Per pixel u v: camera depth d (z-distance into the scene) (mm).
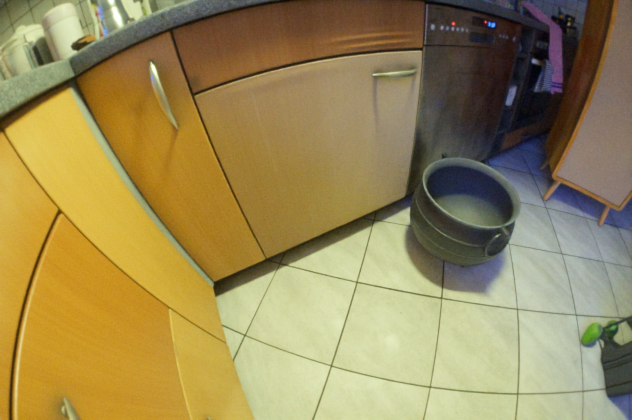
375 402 567
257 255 784
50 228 174
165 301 401
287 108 510
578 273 718
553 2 925
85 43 212
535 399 467
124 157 385
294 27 389
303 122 553
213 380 415
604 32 375
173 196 505
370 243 953
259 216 681
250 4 311
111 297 246
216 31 329
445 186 929
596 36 440
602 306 591
